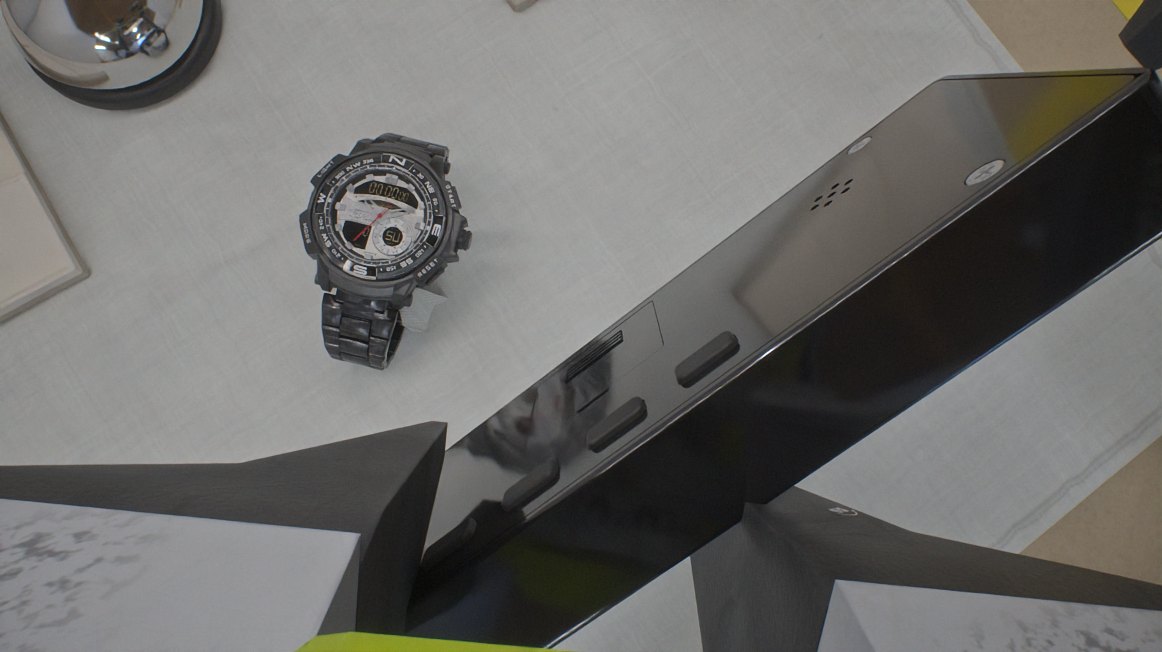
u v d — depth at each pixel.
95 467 0.073
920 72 0.380
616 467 0.092
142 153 0.349
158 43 0.328
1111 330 0.363
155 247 0.342
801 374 0.088
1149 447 0.355
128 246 0.342
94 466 0.074
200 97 0.355
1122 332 0.363
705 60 0.374
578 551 0.094
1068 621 0.063
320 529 0.066
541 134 0.362
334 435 0.333
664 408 0.094
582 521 0.094
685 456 0.091
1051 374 0.357
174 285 0.340
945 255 0.084
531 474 0.104
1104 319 0.363
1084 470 0.350
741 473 0.091
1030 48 0.387
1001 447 0.350
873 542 0.080
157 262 0.341
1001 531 0.343
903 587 0.065
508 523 0.098
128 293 0.338
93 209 0.344
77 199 0.344
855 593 0.063
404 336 0.339
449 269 0.348
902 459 0.346
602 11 0.375
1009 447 0.350
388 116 0.359
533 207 0.356
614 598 0.095
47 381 0.329
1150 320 0.365
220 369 0.335
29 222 0.330
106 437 0.327
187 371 0.334
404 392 0.338
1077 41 0.389
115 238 0.342
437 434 0.112
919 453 0.347
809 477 0.342
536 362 0.344
